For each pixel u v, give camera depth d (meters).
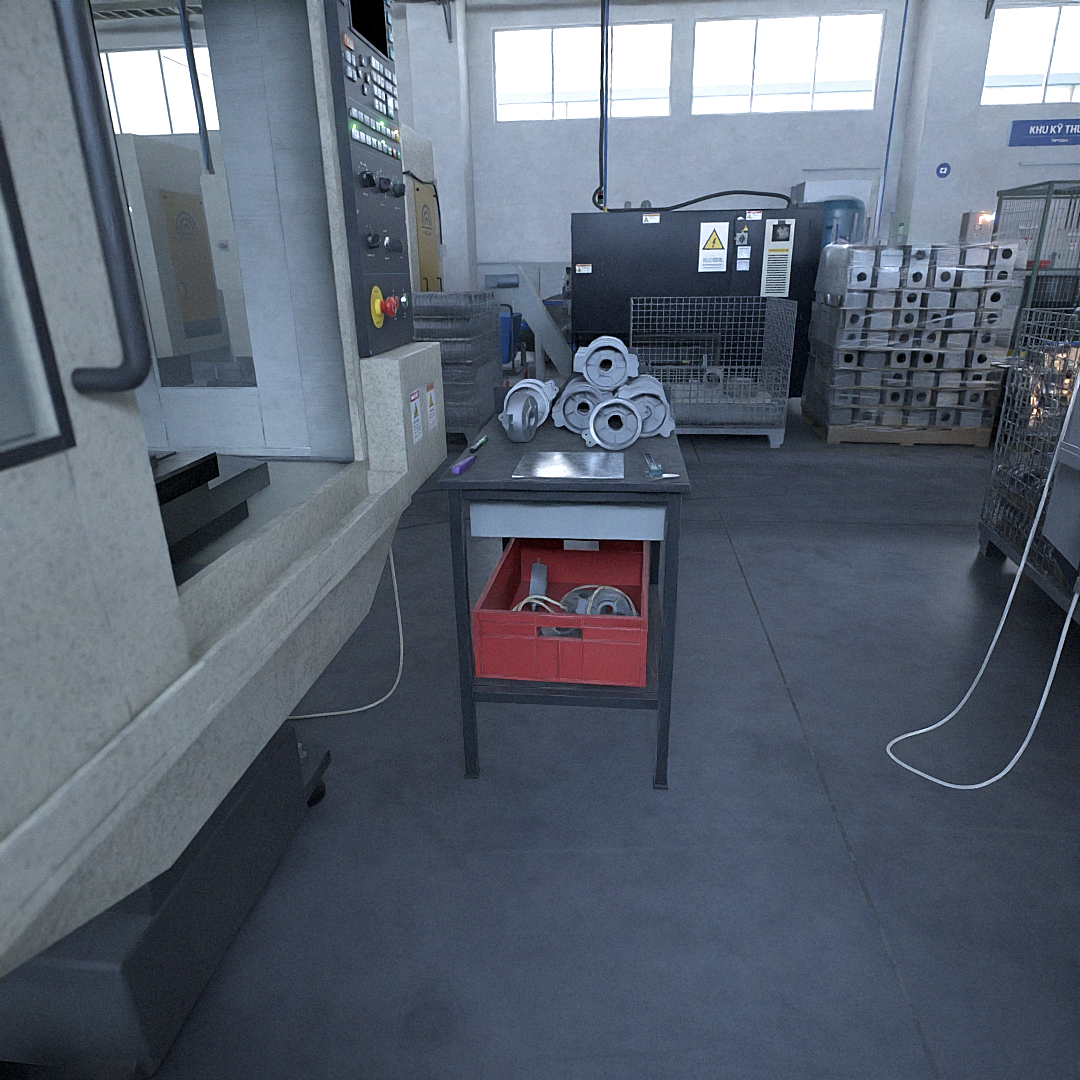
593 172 12.523
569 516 1.677
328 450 1.858
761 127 12.032
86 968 1.034
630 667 1.754
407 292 1.678
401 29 12.073
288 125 1.604
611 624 1.721
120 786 0.641
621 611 2.013
